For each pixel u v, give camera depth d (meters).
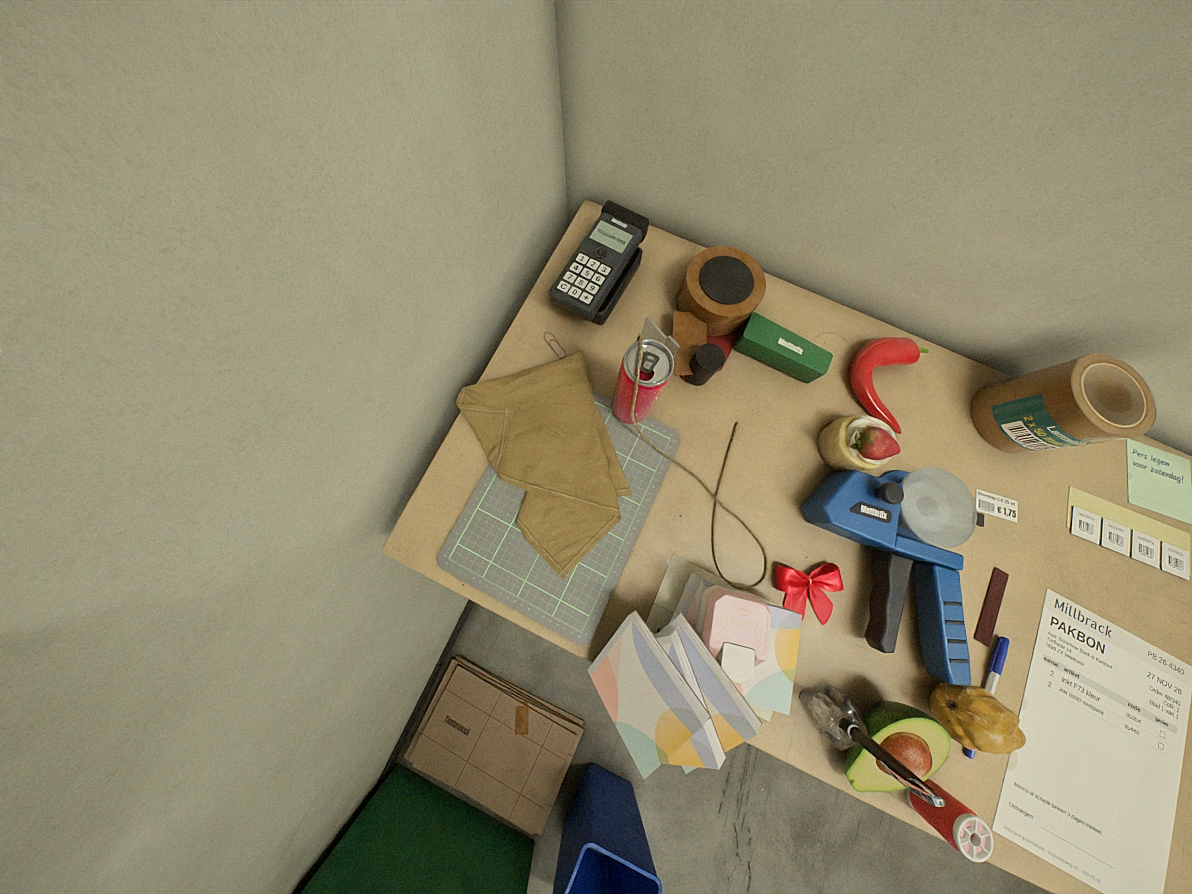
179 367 0.182
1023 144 0.274
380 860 0.824
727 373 0.452
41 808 0.202
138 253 0.151
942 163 0.308
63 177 0.124
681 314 0.437
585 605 0.381
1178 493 0.430
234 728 0.340
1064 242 0.318
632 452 0.422
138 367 0.167
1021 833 0.343
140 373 0.168
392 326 0.315
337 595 0.415
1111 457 0.439
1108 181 0.270
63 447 0.153
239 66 0.154
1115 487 0.430
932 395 0.453
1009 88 0.252
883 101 0.289
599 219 0.436
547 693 1.146
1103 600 0.398
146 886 0.311
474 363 0.491
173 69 0.137
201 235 0.168
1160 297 0.320
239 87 0.158
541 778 1.058
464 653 1.167
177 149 0.148
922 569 0.379
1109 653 0.384
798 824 1.077
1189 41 0.201
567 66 0.371
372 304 0.283
